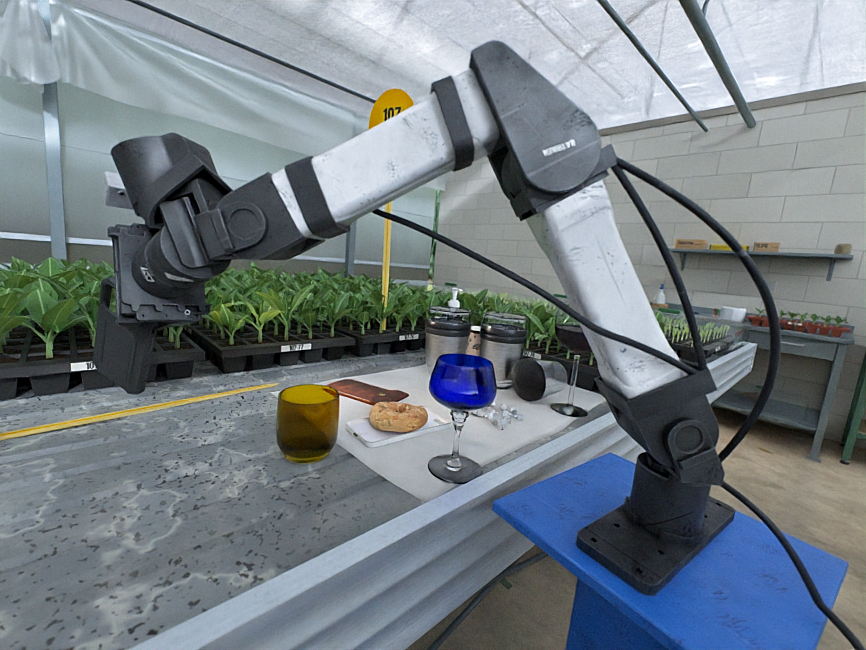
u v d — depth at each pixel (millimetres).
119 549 337
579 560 336
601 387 389
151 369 721
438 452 559
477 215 5538
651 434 338
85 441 504
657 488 360
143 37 3280
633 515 378
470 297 1289
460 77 298
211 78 3686
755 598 312
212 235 311
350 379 834
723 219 3490
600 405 827
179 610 287
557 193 303
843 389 2994
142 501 400
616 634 375
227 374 810
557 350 1066
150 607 287
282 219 315
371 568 331
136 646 235
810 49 2705
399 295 1175
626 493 447
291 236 317
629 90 3530
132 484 427
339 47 3249
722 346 1460
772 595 317
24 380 681
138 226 400
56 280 787
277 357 898
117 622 274
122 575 313
